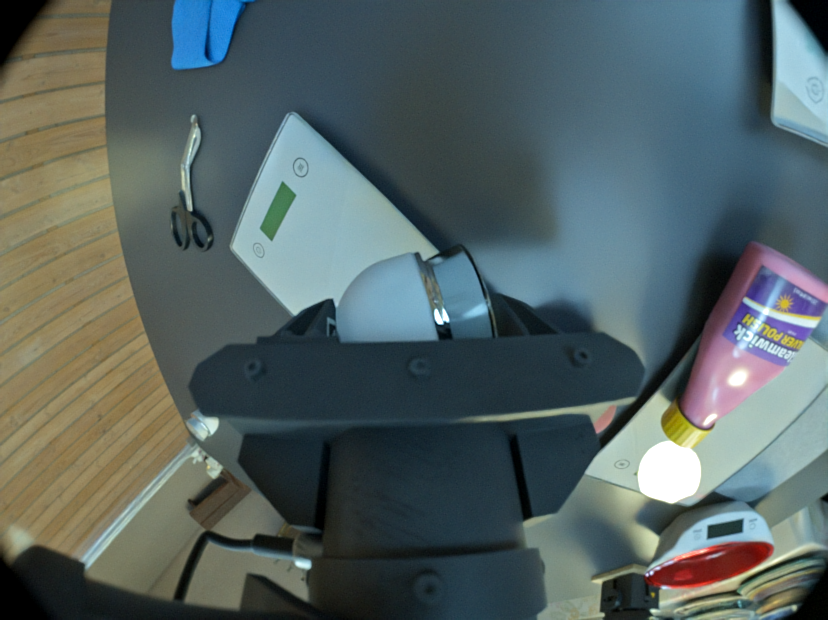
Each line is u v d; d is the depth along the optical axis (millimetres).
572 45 134
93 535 508
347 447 77
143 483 718
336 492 70
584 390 62
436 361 69
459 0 140
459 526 57
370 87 189
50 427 372
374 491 64
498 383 64
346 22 167
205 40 188
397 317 121
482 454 72
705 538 219
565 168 175
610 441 244
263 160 250
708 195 143
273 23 179
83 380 449
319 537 77
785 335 105
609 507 317
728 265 155
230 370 66
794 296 96
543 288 220
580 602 1109
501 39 146
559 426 88
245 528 2457
